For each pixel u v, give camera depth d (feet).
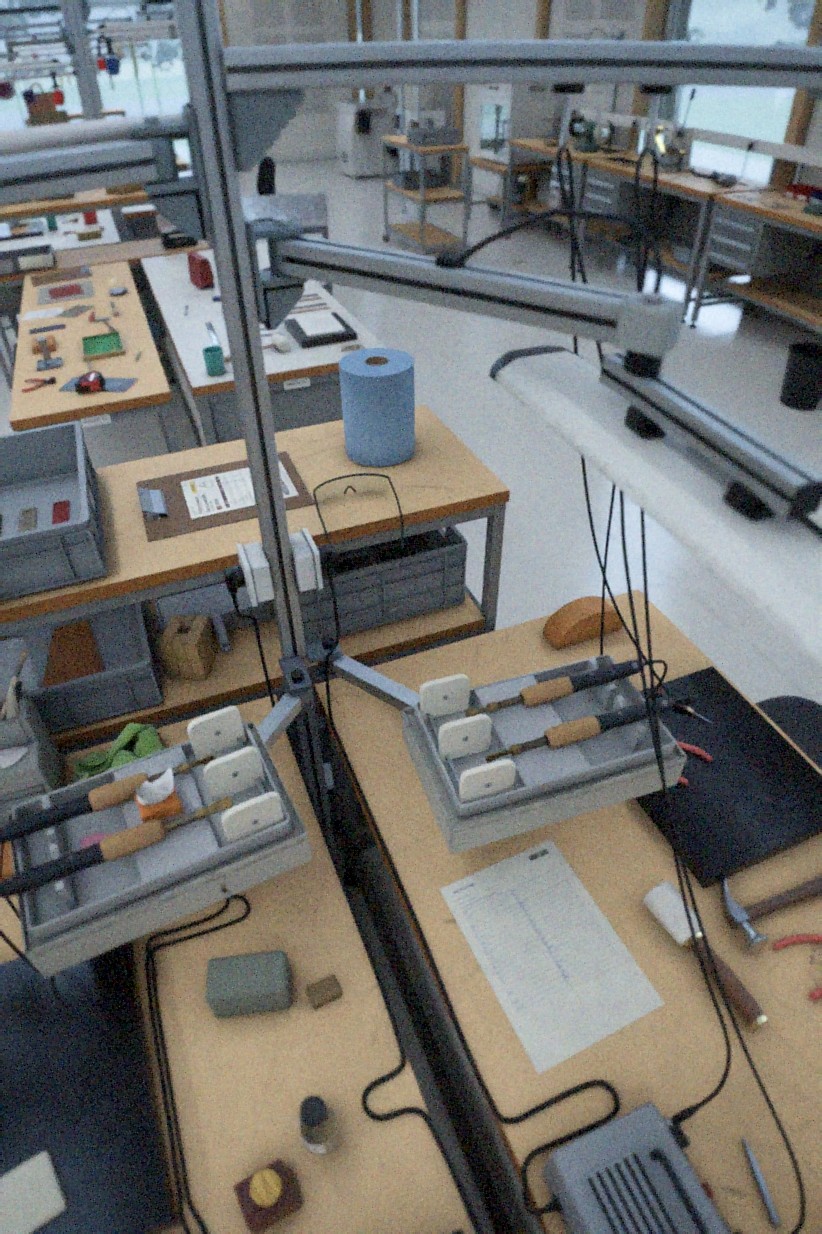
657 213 18.911
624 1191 2.414
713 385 14.470
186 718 4.816
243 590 5.610
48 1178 2.652
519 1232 4.443
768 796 3.975
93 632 5.225
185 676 4.886
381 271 2.619
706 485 2.092
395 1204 2.681
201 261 11.849
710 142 17.310
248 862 3.065
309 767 4.927
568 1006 3.244
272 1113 2.932
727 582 1.857
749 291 16.165
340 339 9.676
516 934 3.513
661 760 3.121
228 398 8.956
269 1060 3.092
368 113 31.090
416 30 22.367
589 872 3.761
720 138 16.995
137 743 4.265
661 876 3.731
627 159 18.527
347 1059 3.093
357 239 24.104
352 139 31.994
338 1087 3.007
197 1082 3.024
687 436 2.096
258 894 3.700
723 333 16.785
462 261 2.478
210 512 4.483
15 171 2.274
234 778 3.246
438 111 29.284
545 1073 3.033
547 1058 3.077
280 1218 2.628
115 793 3.118
